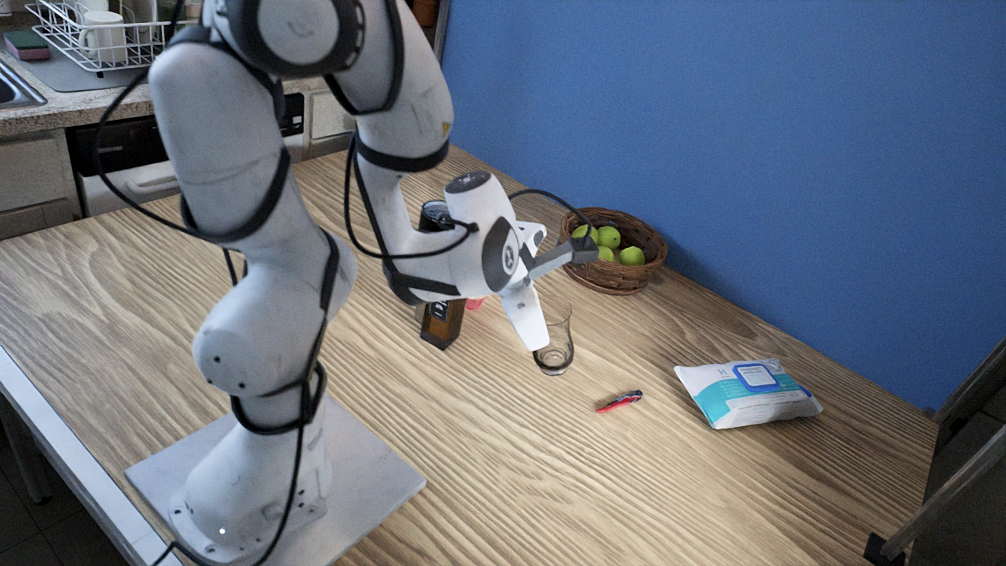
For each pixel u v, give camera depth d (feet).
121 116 4.741
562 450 3.696
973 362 4.445
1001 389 5.068
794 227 4.854
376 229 2.709
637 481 3.635
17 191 4.509
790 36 4.398
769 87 4.599
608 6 5.111
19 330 3.526
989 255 4.158
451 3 6.037
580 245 3.283
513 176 6.347
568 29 5.398
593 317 4.797
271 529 2.854
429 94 2.245
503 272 2.762
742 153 4.889
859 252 4.636
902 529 3.465
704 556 3.335
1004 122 3.864
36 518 5.112
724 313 5.239
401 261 2.797
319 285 2.426
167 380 3.477
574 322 4.696
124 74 5.053
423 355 4.070
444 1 5.998
